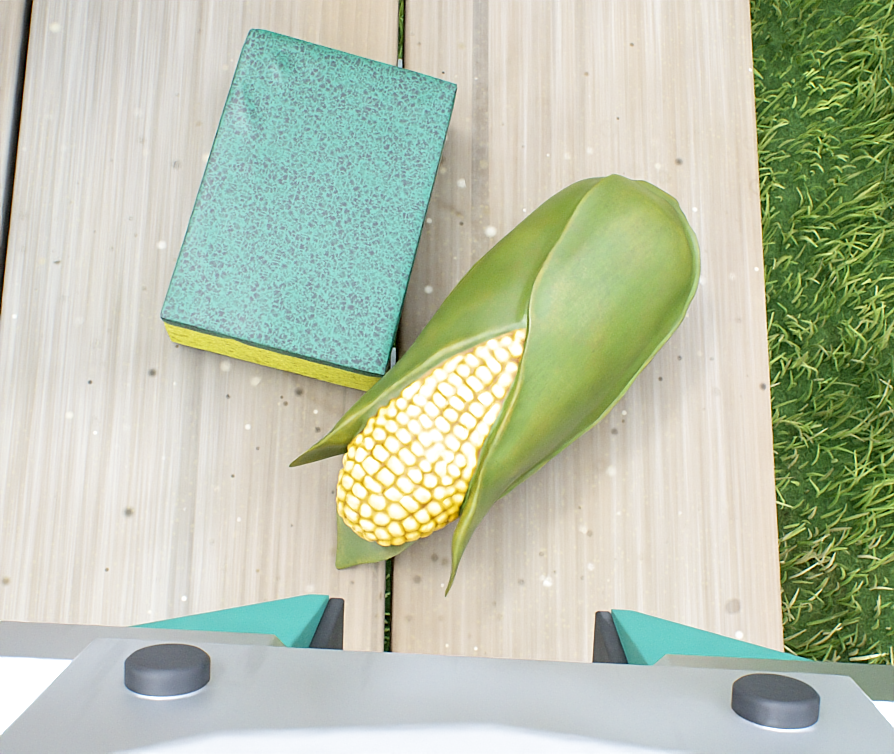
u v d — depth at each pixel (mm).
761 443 382
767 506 378
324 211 352
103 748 71
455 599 362
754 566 373
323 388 373
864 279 1223
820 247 1234
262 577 358
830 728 78
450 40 405
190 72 393
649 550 371
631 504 374
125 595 353
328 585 359
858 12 1317
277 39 362
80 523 356
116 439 363
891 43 1312
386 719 77
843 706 82
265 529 361
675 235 340
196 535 359
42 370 366
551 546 368
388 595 1122
